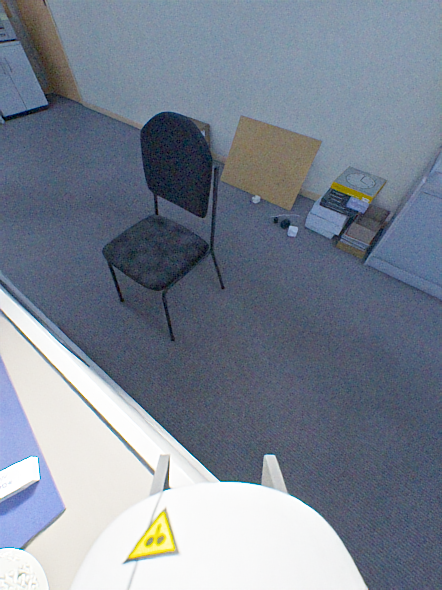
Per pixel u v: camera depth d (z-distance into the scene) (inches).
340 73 67.78
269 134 88.41
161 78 102.20
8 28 113.35
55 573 8.74
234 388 53.79
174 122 40.49
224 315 64.43
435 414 51.88
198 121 102.21
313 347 59.93
